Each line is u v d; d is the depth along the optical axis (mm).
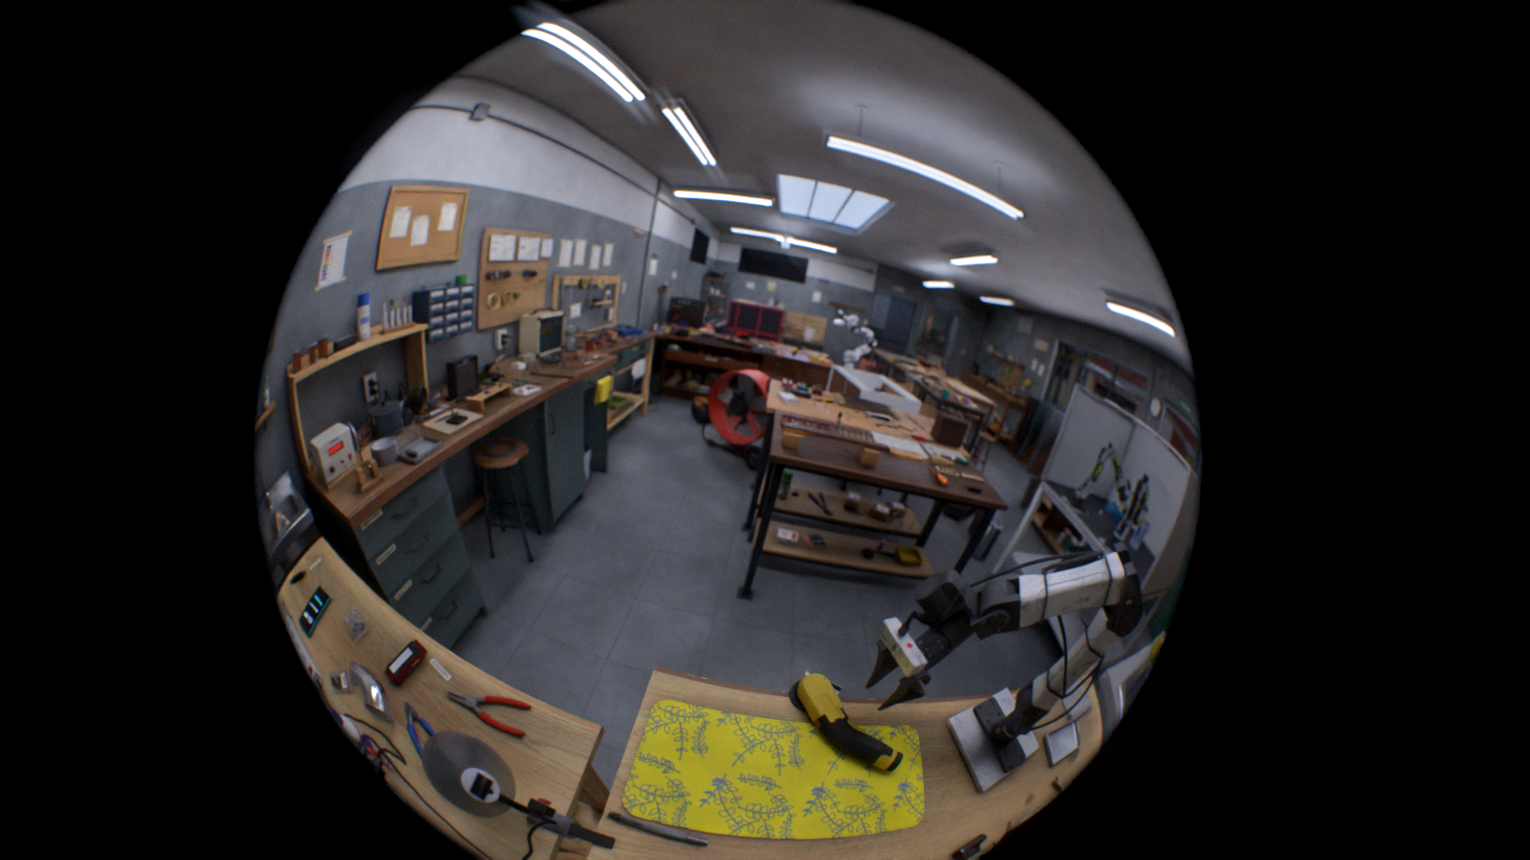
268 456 389
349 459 726
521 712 432
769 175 2843
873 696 1354
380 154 408
